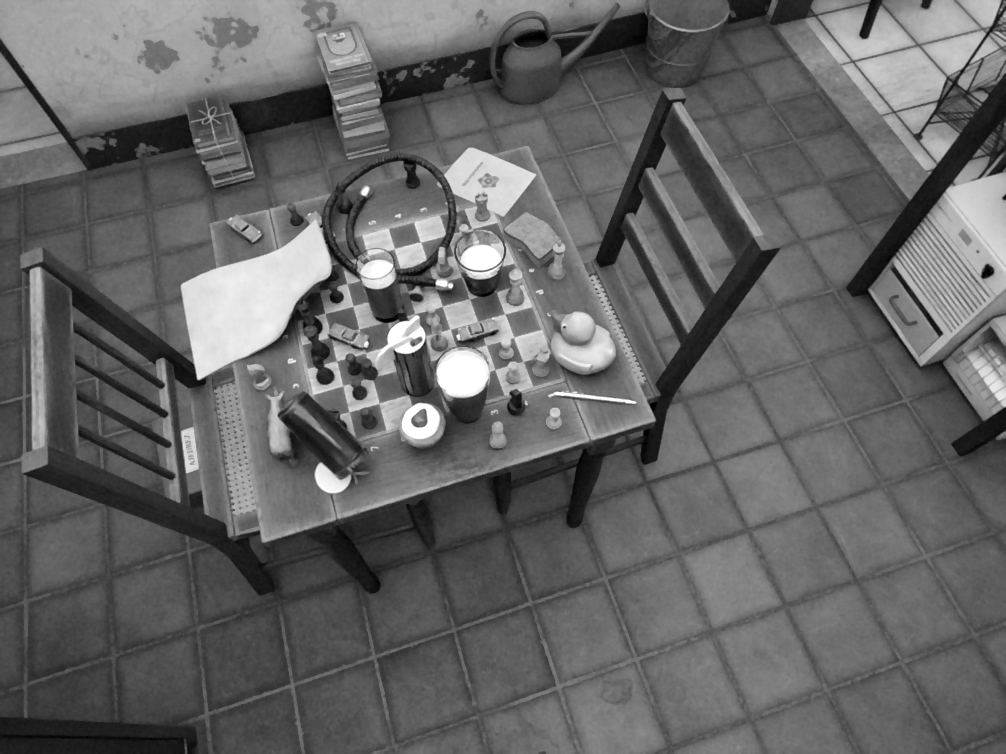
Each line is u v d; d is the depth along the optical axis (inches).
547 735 63.99
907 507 73.60
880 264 80.10
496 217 54.46
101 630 68.52
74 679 66.51
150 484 75.36
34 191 94.58
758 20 109.79
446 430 46.17
